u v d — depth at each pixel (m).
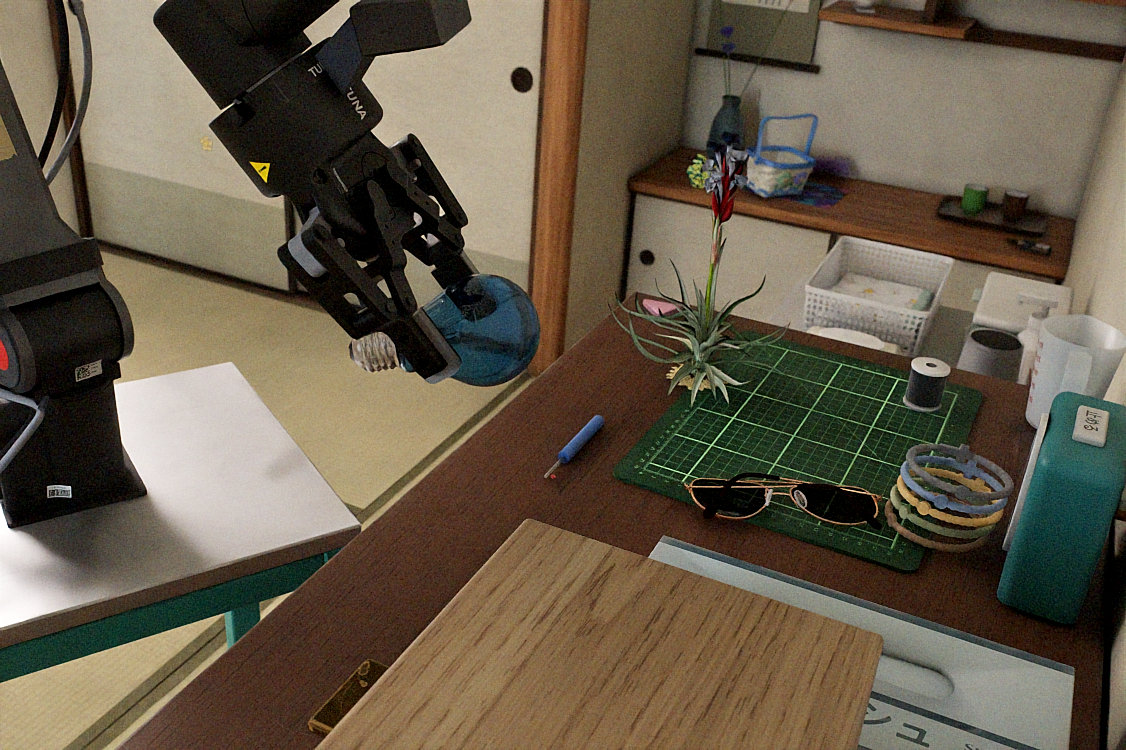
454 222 0.621
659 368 0.959
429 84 3.116
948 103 3.294
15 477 0.771
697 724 0.410
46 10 3.555
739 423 0.875
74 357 0.755
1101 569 0.736
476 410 3.021
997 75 3.206
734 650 0.448
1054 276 2.925
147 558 0.751
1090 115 3.143
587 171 3.028
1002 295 1.691
